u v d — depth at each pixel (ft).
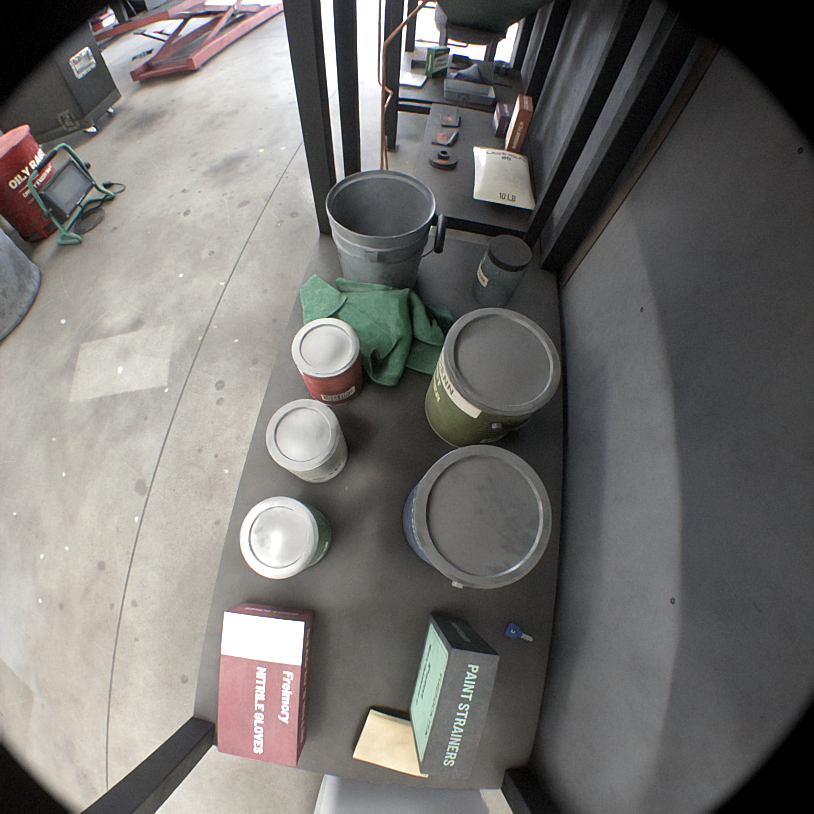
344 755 1.418
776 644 0.553
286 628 1.411
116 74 5.320
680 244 1.180
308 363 1.655
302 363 1.638
